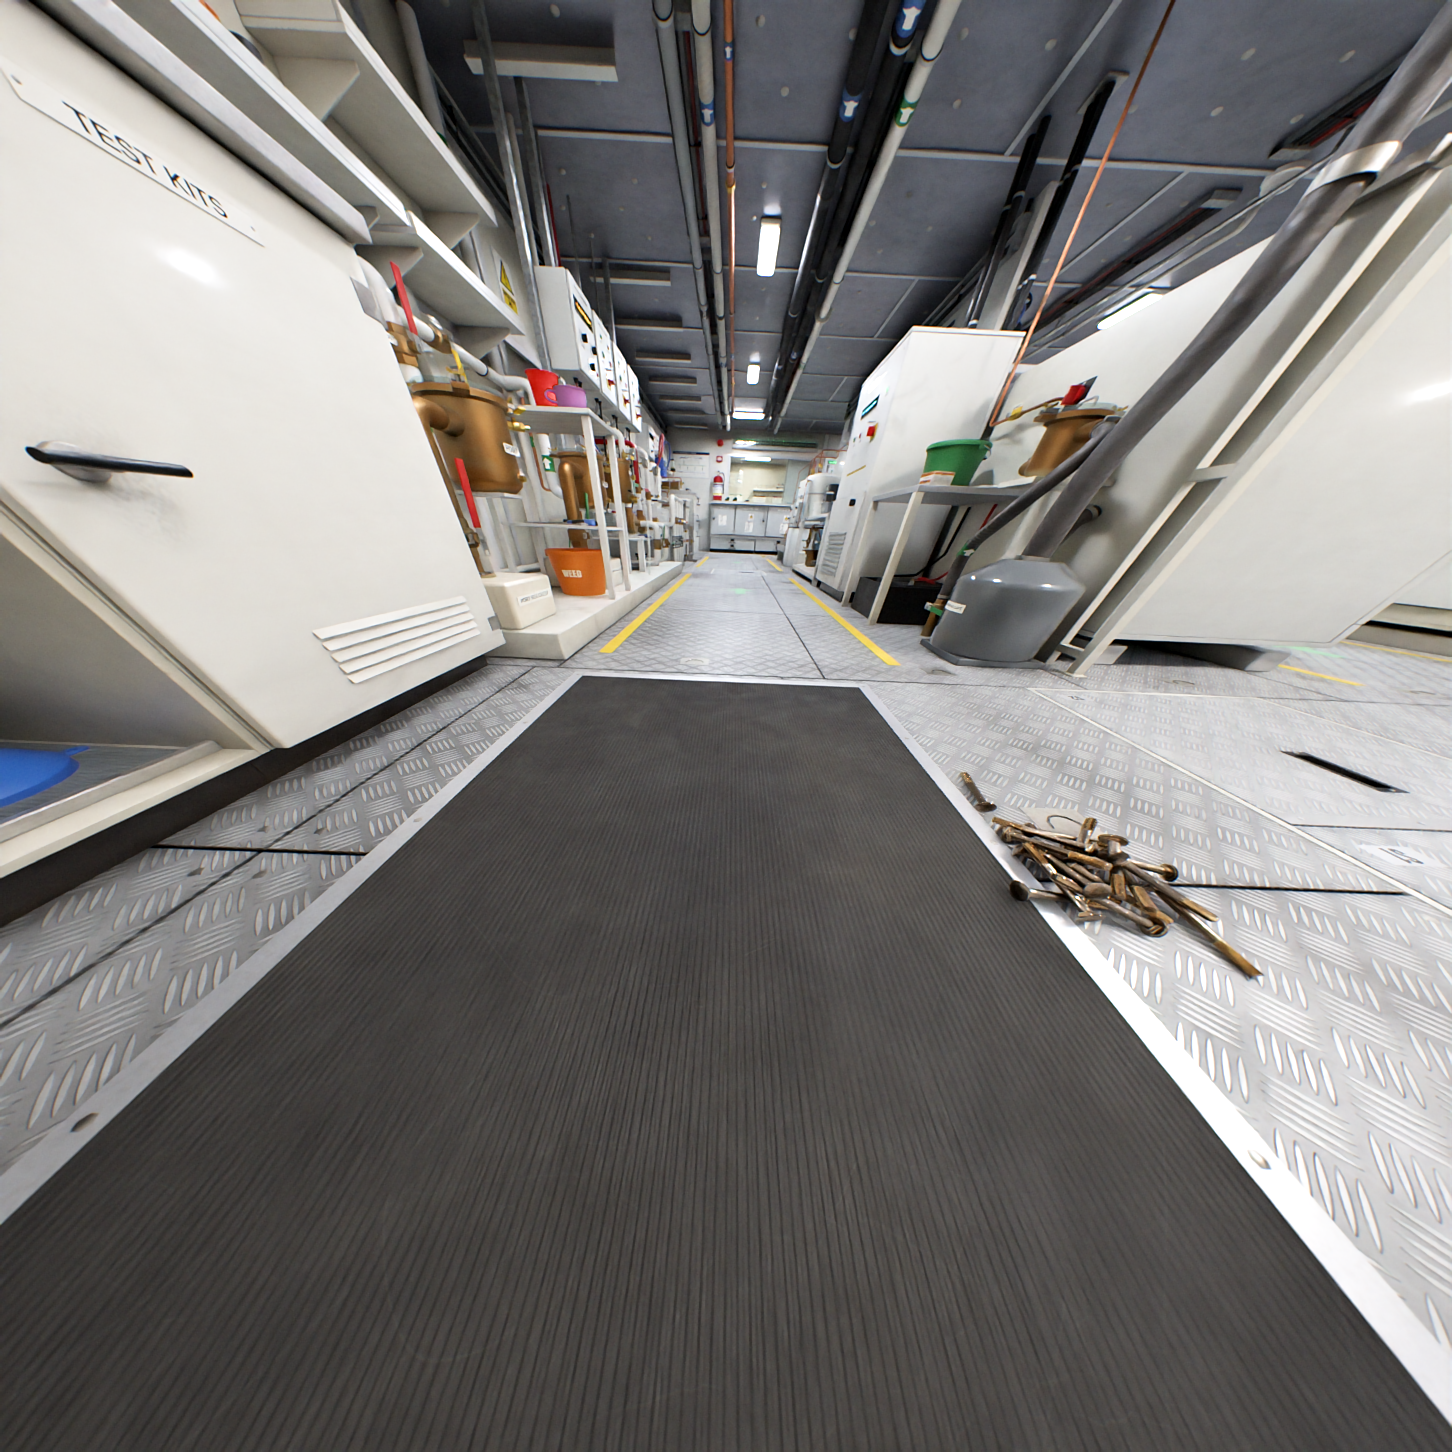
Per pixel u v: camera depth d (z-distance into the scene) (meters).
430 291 1.202
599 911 0.351
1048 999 0.299
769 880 0.391
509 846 0.417
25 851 0.300
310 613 0.470
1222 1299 0.182
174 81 0.316
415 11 1.091
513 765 0.556
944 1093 0.245
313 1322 0.167
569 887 0.373
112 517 0.316
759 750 0.623
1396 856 0.462
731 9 0.995
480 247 1.435
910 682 0.958
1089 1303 0.179
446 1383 0.157
